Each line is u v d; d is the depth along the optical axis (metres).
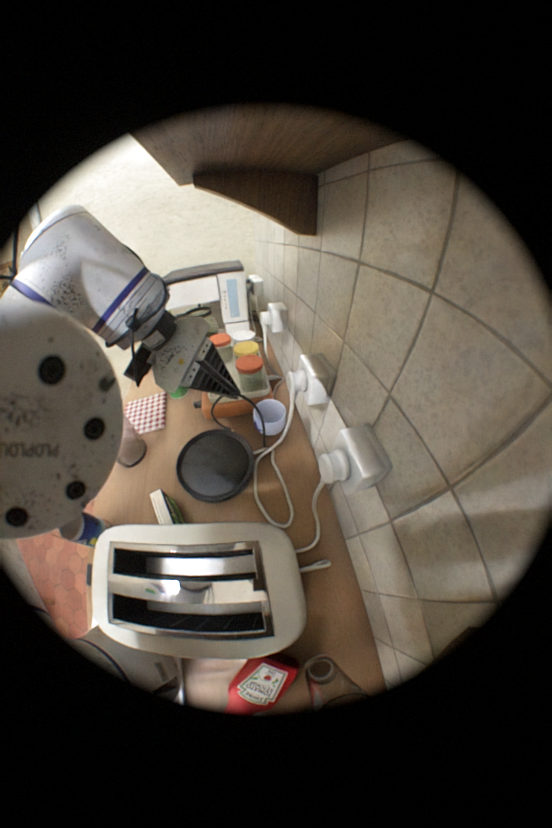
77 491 0.060
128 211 0.524
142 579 0.143
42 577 0.612
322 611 0.235
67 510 0.056
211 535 0.185
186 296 0.544
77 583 0.693
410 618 0.122
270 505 0.384
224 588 0.146
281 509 0.377
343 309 0.238
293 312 0.445
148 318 0.176
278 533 0.188
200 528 0.189
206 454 0.450
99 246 0.112
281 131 0.066
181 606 0.170
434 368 0.123
